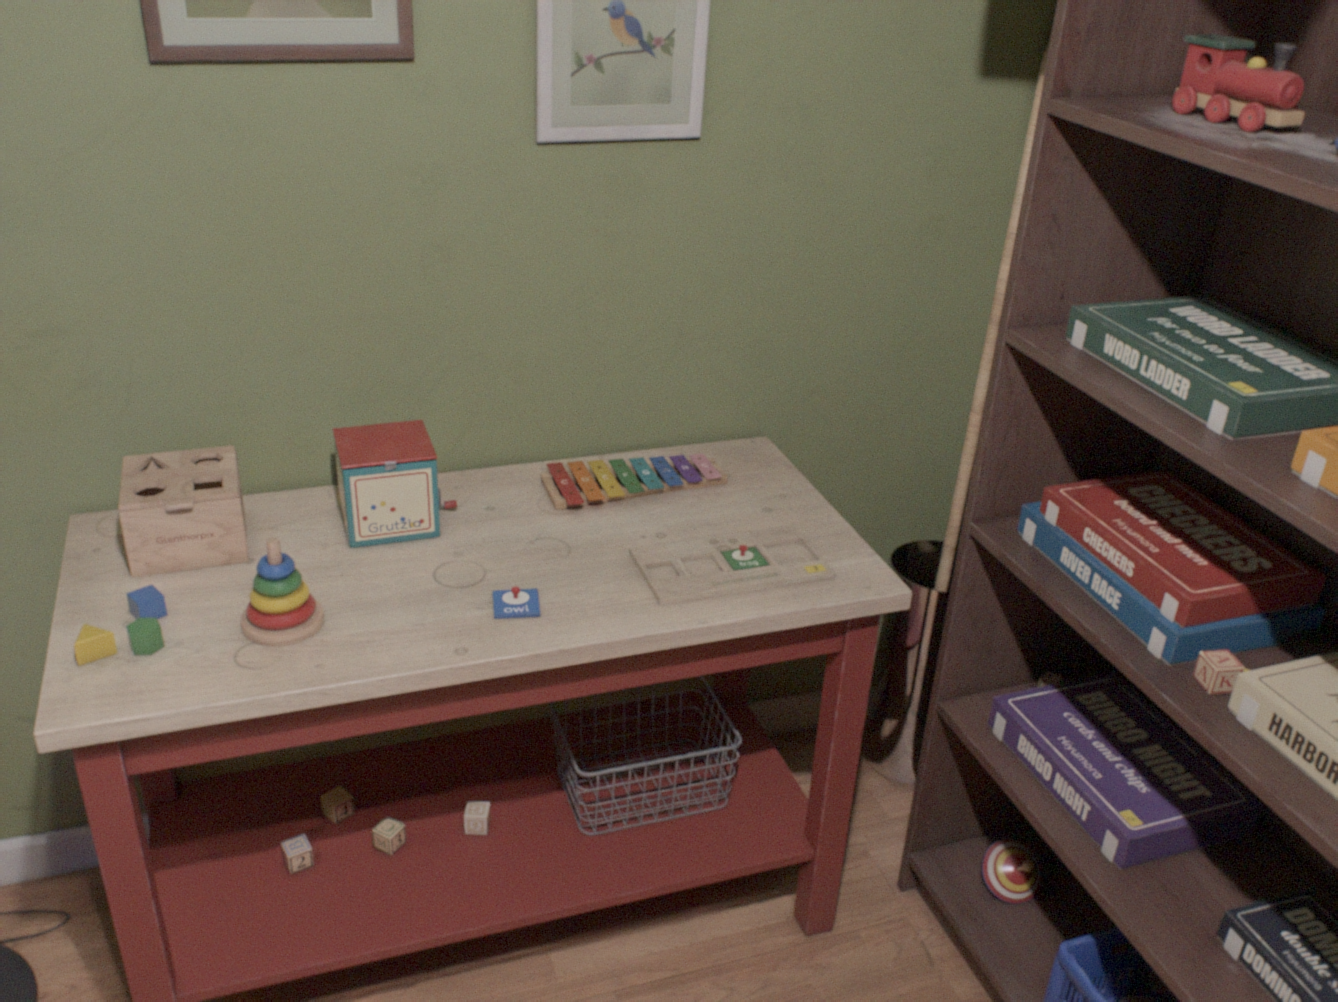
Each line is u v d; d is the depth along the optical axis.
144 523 1.740
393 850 2.040
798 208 2.108
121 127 1.709
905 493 2.486
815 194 2.106
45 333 1.803
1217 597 1.557
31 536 1.939
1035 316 1.755
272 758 2.285
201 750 1.598
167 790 2.124
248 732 1.609
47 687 1.542
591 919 2.194
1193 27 1.617
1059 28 1.559
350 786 2.185
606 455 2.187
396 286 1.942
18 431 1.857
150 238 1.789
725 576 1.821
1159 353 1.540
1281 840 1.803
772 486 2.108
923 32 2.032
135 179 1.746
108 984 2.030
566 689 1.749
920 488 2.492
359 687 1.584
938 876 2.186
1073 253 1.725
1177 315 1.673
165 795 2.127
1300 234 1.646
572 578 1.820
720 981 2.086
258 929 1.894
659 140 1.971
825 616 1.792
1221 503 1.842
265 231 1.837
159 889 1.956
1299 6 1.603
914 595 2.346
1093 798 1.778
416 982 2.059
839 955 2.146
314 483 2.054
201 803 2.132
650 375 2.166
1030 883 2.127
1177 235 1.771
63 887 2.210
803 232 2.133
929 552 2.504
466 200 1.914
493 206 1.933
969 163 2.176
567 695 1.755
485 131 1.874
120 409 1.891
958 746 2.140
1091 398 1.863
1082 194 1.684
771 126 2.022
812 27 1.966
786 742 2.650
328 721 1.642
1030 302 1.741
